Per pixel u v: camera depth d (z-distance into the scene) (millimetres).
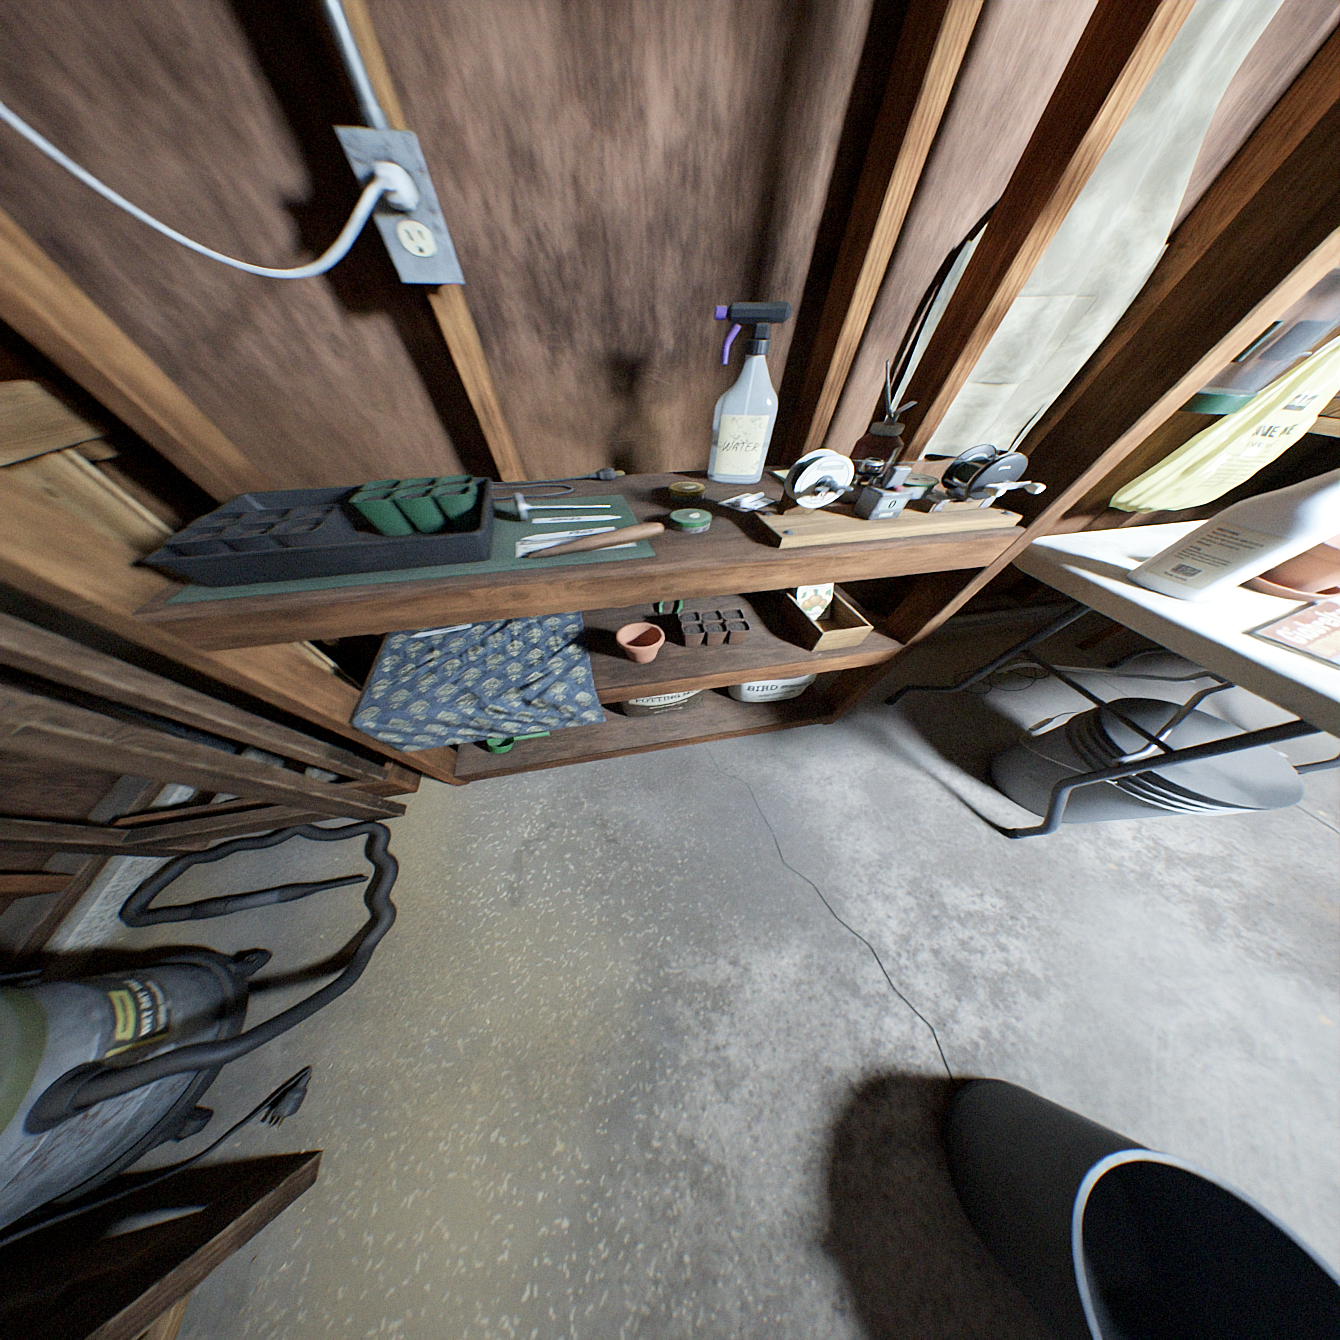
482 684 686
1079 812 865
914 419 635
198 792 975
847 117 455
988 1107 564
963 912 804
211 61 359
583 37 383
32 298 352
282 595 394
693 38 394
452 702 650
